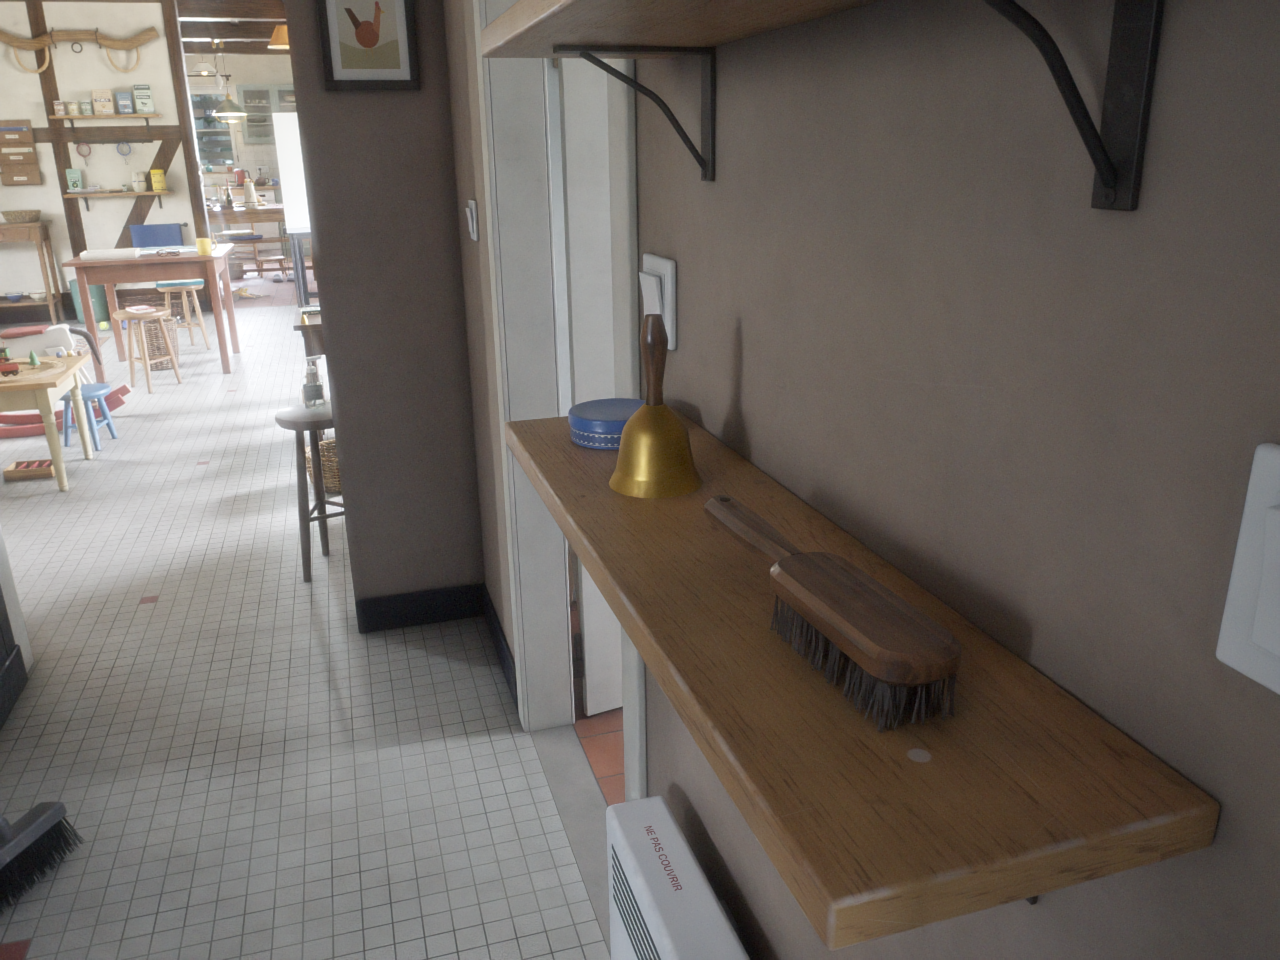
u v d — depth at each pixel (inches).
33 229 300.67
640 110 38.21
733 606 21.41
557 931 65.57
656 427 28.10
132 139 312.69
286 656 102.38
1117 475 16.18
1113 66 15.02
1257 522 13.33
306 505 117.81
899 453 22.68
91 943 64.95
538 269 75.94
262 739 87.80
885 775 15.55
